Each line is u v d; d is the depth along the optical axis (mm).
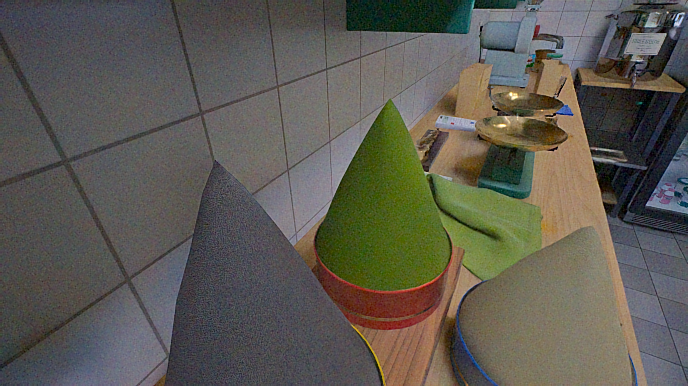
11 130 249
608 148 2007
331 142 703
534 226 684
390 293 365
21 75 247
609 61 1878
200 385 177
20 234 269
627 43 1782
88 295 329
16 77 245
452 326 492
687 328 1439
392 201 353
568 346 311
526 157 919
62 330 316
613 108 2230
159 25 327
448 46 1443
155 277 394
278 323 174
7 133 248
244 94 450
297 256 200
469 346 385
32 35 247
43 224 281
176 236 407
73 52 271
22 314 284
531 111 882
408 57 1010
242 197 163
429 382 422
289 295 180
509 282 363
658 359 1322
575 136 1118
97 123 299
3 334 275
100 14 281
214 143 424
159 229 383
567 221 709
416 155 368
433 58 1270
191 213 418
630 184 2011
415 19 572
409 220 362
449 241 442
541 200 782
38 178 271
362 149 367
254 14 431
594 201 773
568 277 312
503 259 607
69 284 311
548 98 989
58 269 300
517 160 825
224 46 402
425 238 374
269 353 173
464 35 1699
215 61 395
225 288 165
